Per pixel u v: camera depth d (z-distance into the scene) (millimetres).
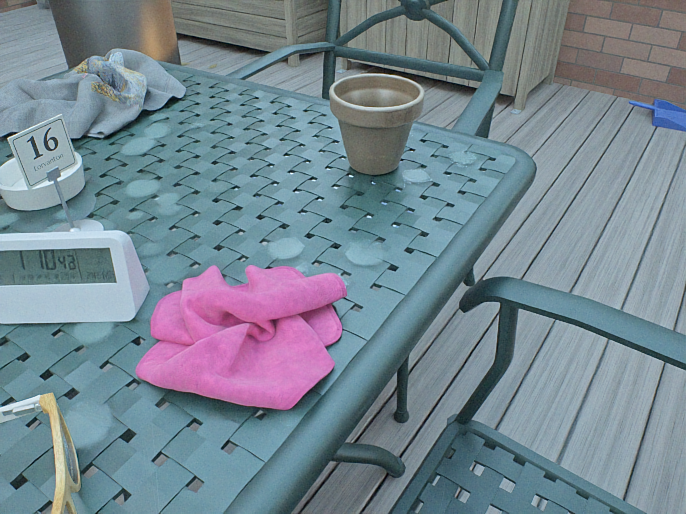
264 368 424
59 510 289
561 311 580
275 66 3210
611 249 1747
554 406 1263
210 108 864
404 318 475
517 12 2413
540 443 1185
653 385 1304
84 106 771
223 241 572
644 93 2725
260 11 3126
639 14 2555
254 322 464
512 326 629
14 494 346
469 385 1317
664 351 522
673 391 1287
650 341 532
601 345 1414
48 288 458
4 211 625
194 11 3436
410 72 2895
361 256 544
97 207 627
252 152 732
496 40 1173
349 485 1113
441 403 1276
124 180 679
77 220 598
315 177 678
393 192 647
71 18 1600
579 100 2760
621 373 1336
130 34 1650
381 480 1125
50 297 461
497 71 1183
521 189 657
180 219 604
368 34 2922
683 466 1127
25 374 428
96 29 1611
